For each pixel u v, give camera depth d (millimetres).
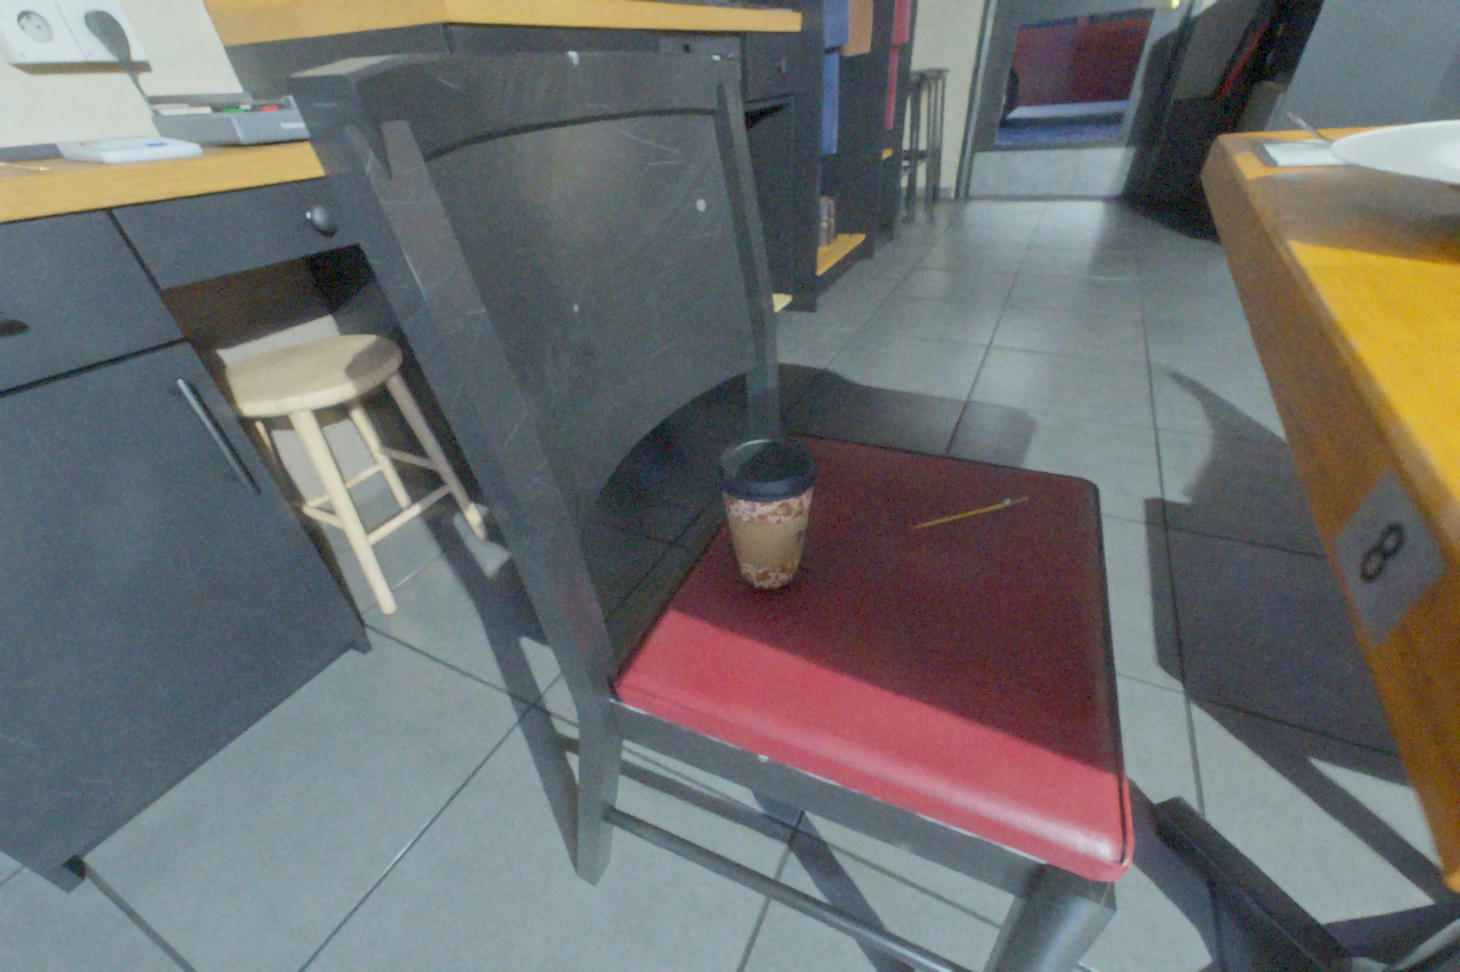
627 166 527
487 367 339
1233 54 3311
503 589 1243
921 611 487
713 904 746
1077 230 3295
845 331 2303
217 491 835
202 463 813
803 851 789
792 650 472
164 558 800
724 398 1899
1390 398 161
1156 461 1461
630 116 519
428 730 978
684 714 441
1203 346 1973
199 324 1151
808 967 688
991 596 496
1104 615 491
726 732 430
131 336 725
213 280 1155
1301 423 200
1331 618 1045
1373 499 148
